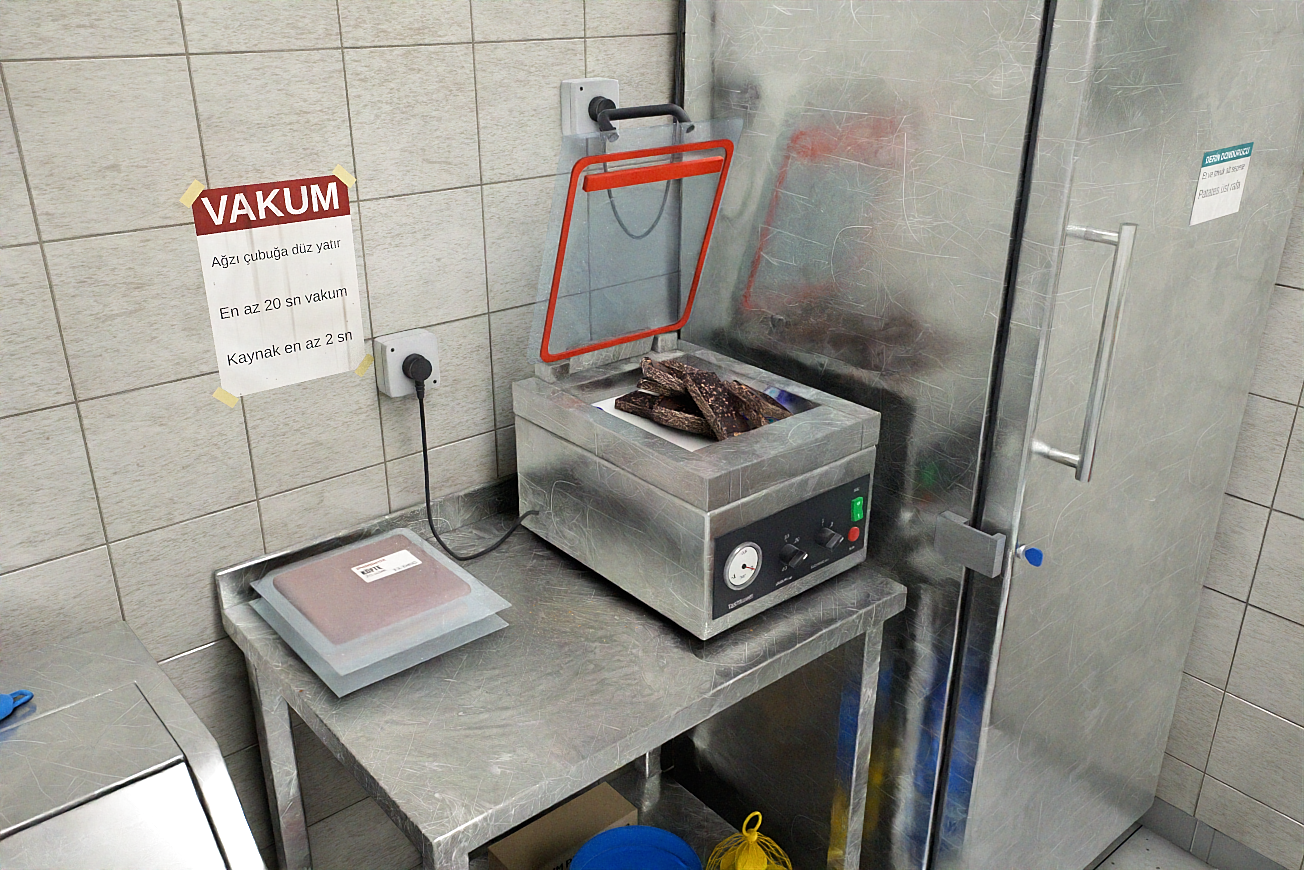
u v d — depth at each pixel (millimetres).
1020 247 1385
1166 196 1478
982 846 1750
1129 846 2330
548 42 1652
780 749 2016
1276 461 1977
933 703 1694
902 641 1711
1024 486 1474
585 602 1586
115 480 1433
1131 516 1735
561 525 1669
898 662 1729
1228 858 2249
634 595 1565
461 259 1668
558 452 1622
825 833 1978
